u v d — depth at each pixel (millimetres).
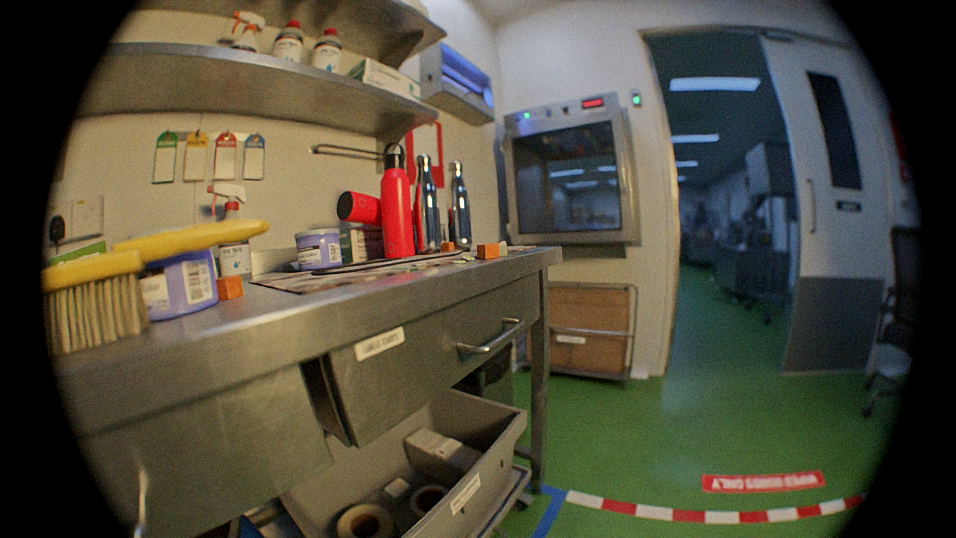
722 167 5426
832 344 740
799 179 810
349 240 639
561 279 1711
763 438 658
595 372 1470
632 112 1278
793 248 2659
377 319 223
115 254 72
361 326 209
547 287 678
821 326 801
